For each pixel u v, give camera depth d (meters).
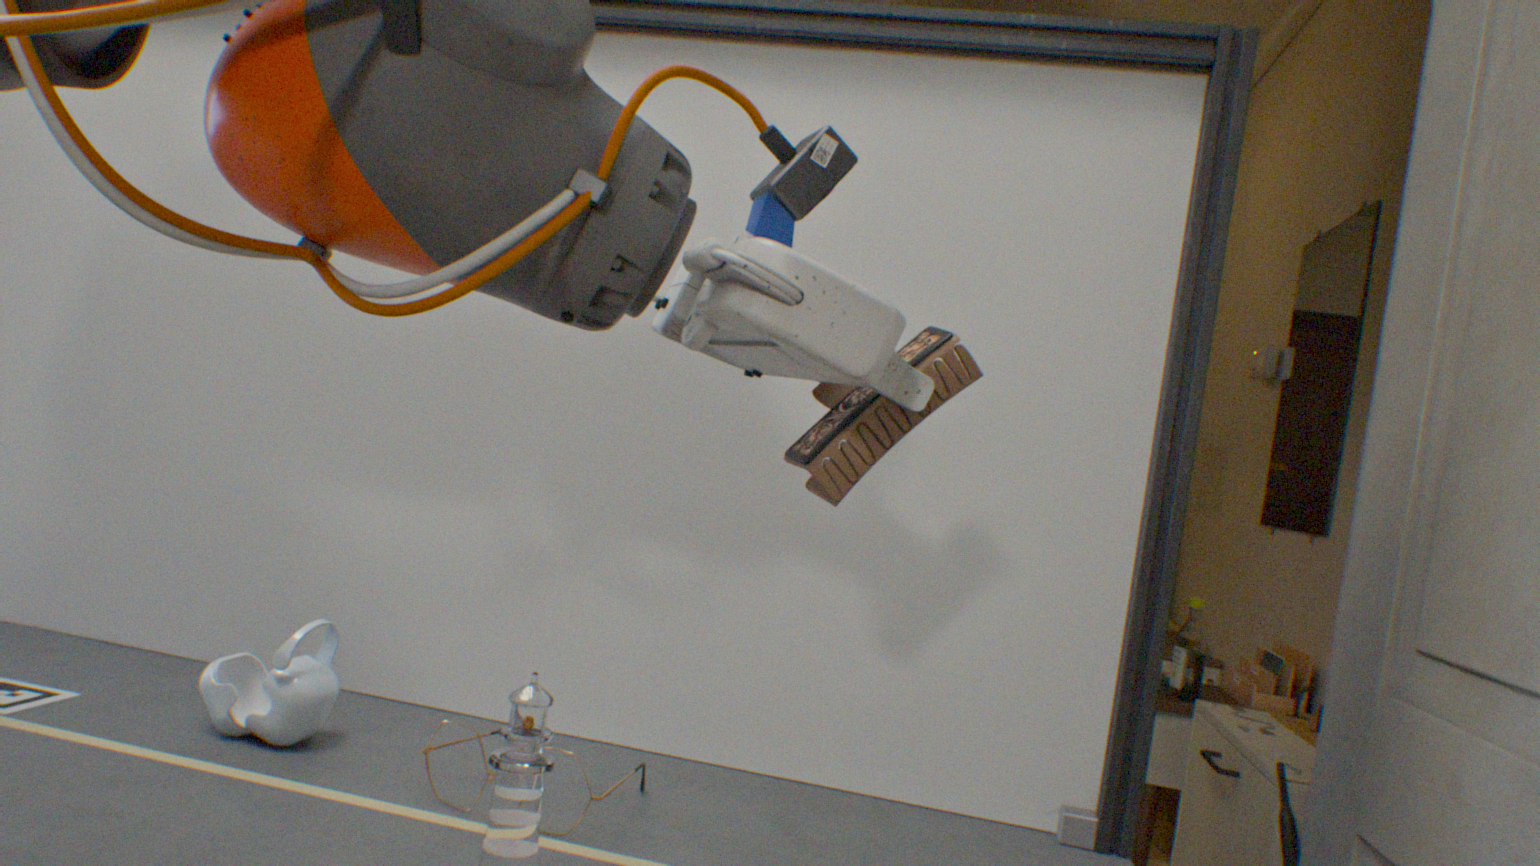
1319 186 2.788
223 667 0.949
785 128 1.026
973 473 0.992
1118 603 0.968
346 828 0.769
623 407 1.056
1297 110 3.097
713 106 1.039
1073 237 0.976
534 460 1.074
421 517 1.097
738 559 1.034
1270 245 3.174
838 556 1.016
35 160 1.184
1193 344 0.934
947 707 0.997
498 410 1.081
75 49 0.449
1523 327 0.945
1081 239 0.974
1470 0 1.127
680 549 1.045
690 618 1.043
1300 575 2.502
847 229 1.015
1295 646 2.465
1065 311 0.977
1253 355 3.015
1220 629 3.106
